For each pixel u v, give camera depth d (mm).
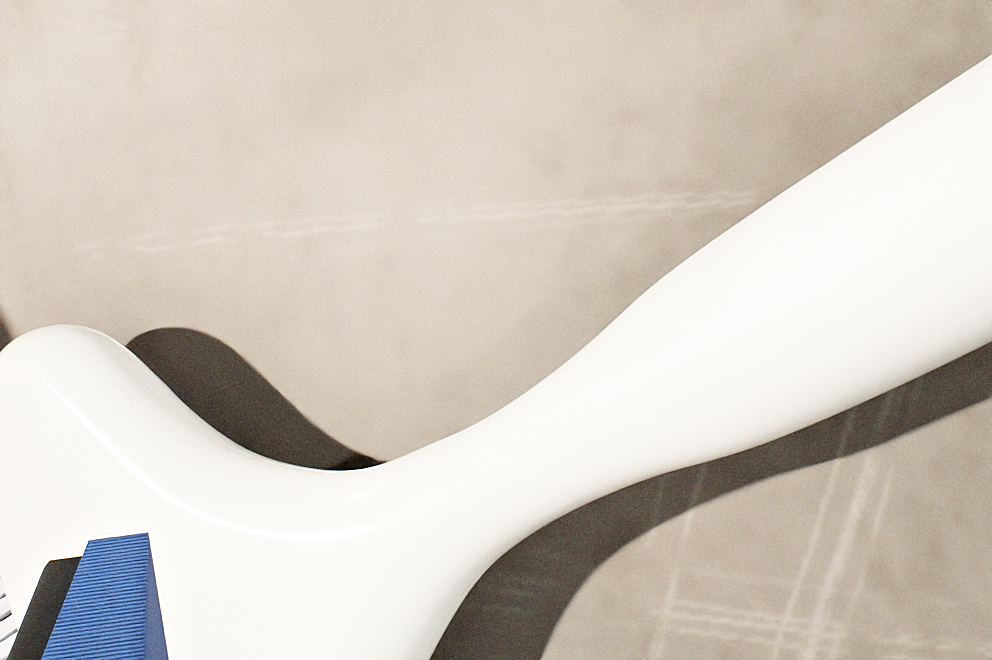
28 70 301
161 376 292
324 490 263
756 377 234
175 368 291
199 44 288
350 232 279
